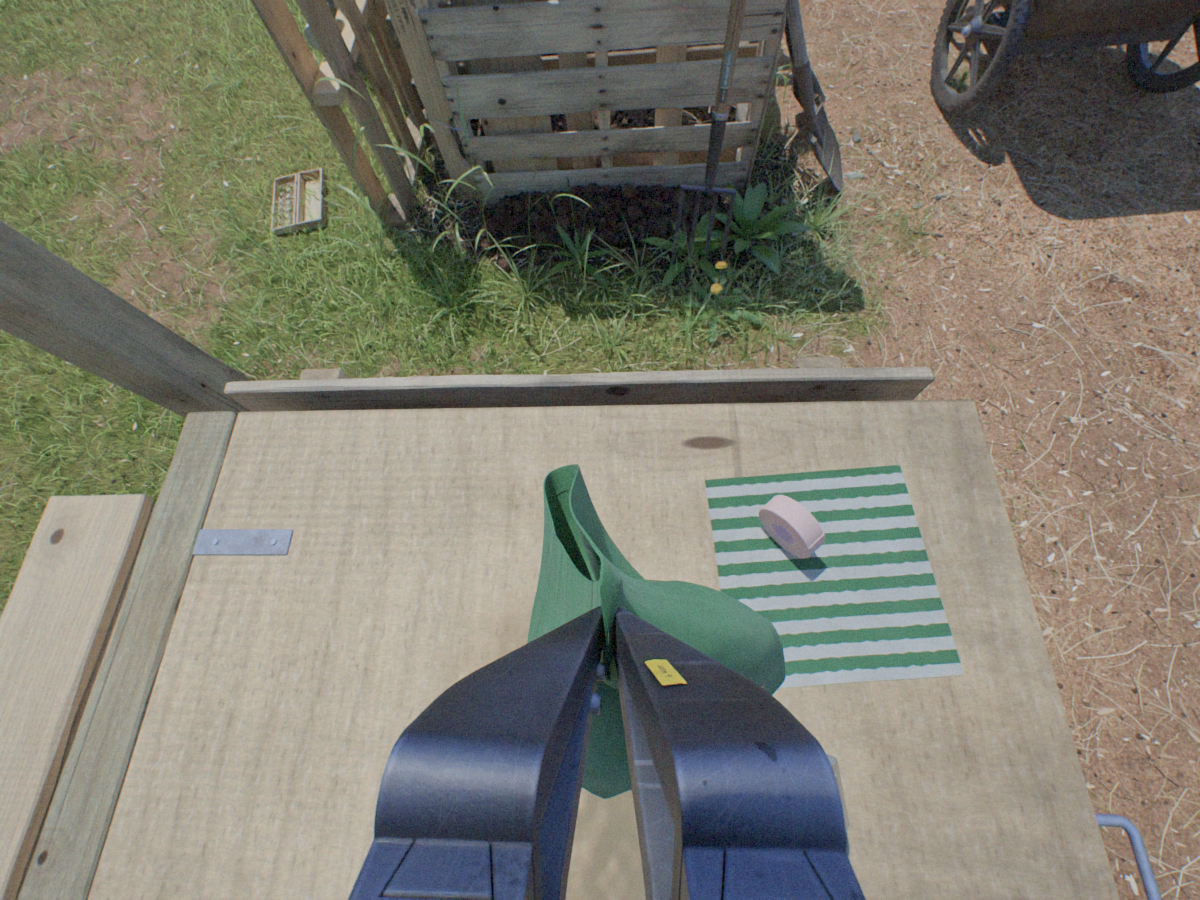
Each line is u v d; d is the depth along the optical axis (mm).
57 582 668
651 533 602
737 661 212
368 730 544
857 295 1781
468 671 559
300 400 781
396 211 2050
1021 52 1893
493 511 626
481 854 60
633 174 1881
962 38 2252
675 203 1892
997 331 1667
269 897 495
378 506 639
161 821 526
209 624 598
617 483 628
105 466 1720
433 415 682
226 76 2519
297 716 554
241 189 2190
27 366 1905
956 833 476
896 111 2112
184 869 508
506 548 607
